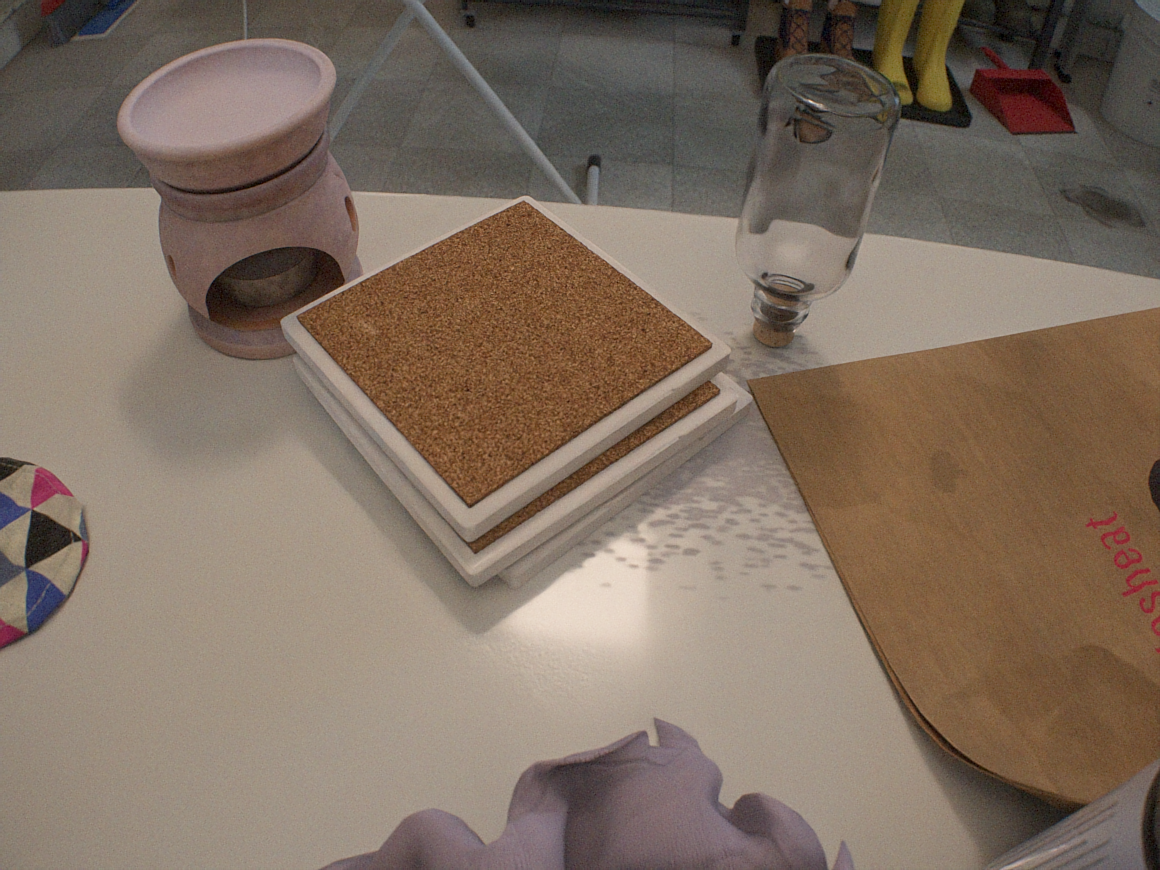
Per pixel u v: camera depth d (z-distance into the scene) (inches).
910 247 13.78
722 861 7.09
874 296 12.99
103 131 78.15
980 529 10.39
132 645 9.07
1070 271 13.74
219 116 10.23
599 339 10.50
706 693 9.10
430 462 9.31
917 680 9.08
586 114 80.20
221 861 7.73
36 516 9.69
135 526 10.01
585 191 72.67
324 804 8.18
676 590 9.84
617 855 7.26
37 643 8.97
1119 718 8.87
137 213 13.68
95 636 9.09
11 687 8.61
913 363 12.05
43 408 11.06
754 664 9.32
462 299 10.85
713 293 12.84
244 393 11.34
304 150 9.93
